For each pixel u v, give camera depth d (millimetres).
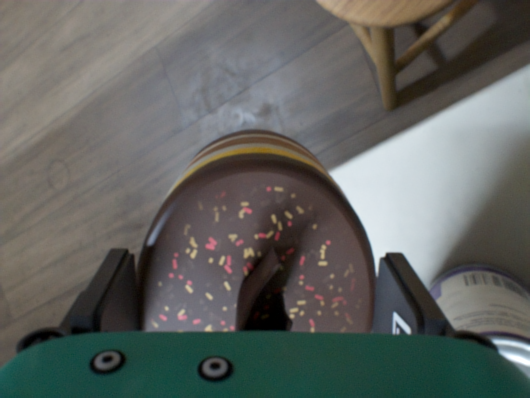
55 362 81
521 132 285
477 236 300
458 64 962
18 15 1314
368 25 591
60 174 1330
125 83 1226
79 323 117
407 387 77
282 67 1084
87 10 1238
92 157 1287
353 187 322
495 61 940
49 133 1326
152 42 1186
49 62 1298
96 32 1237
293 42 1069
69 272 1360
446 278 297
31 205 1378
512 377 82
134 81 1216
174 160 1205
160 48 1181
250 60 1107
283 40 1076
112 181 1275
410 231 313
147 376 78
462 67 960
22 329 1447
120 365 80
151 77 1199
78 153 1301
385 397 75
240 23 1105
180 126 1188
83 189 1310
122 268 142
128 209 1268
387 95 914
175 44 1166
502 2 924
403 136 308
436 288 296
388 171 314
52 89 1305
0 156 1395
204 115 1162
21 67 1332
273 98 1099
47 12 1281
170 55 1174
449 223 305
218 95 1144
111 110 1250
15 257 1422
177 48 1165
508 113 286
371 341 88
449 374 81
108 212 1291
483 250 300
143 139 1228
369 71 1021
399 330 134
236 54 1117
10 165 1387
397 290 138
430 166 304
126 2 1198
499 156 291
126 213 1272
